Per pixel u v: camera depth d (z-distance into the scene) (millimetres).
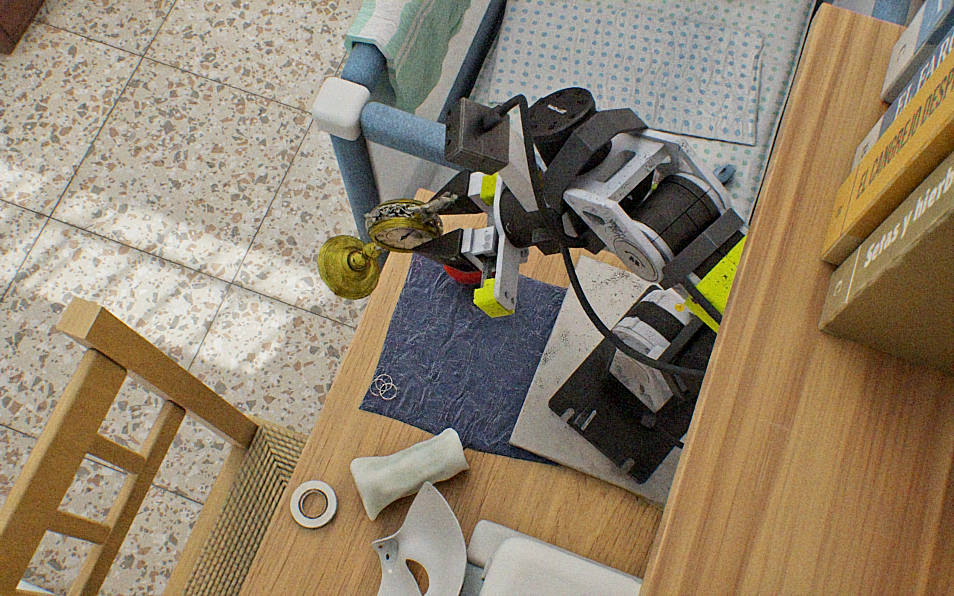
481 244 789
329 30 2048
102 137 1956
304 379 1781
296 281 1848
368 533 965
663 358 823
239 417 1226
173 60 2021
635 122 712
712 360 434
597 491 980
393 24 1170
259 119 1972
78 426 905
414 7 1202
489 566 749
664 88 1785
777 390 423
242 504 1246
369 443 997
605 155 723
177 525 1688
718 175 1682
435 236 825
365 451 994
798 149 465
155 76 2007
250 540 1230
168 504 1700
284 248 1872
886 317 397
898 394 423
